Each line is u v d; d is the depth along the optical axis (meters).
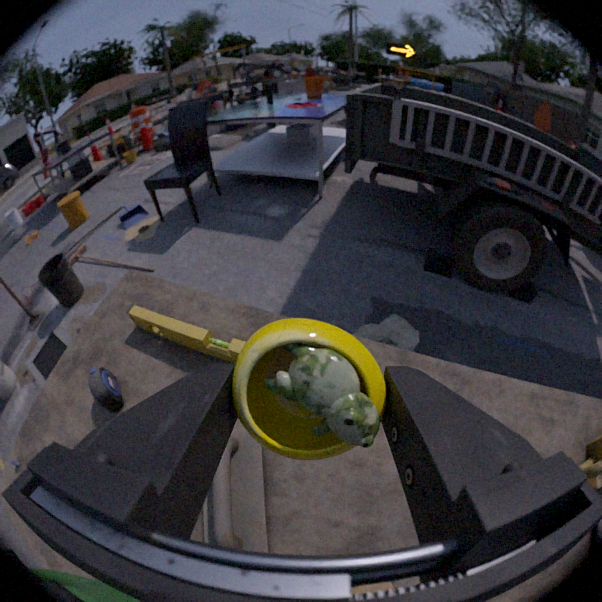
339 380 0.087
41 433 0.332
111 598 0.107
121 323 0.512
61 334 1.484
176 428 0.068
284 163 2.385
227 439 0.095
